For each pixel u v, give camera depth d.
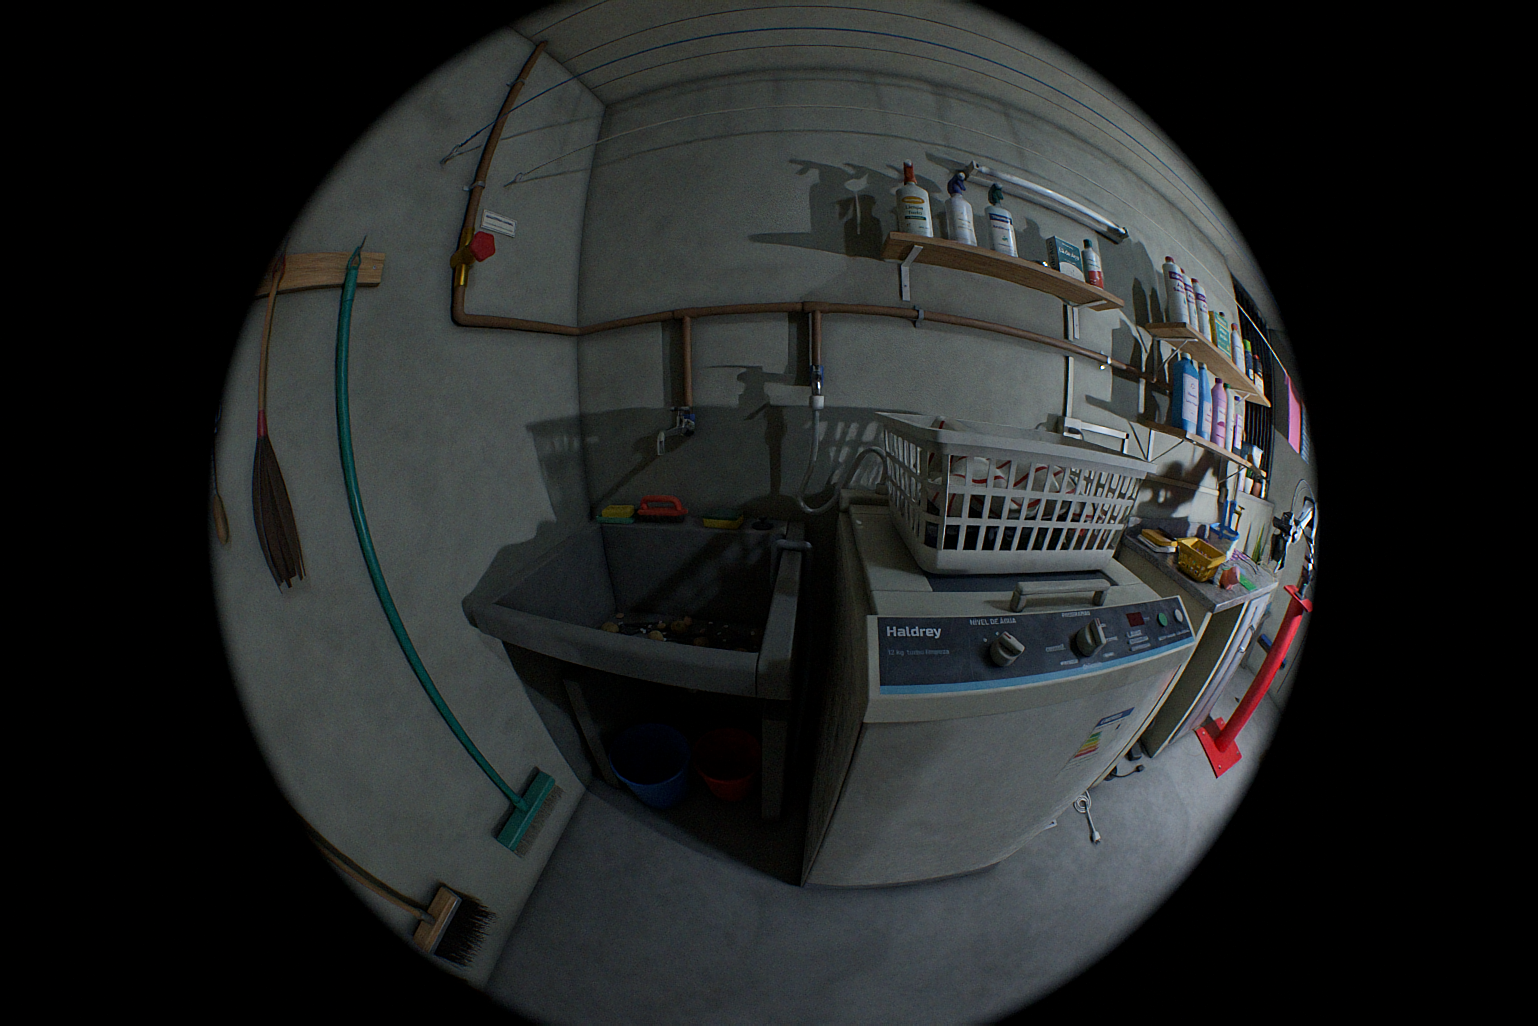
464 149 0.248
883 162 0.609
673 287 0.823
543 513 0.854
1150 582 0.671
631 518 0.971
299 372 0.145
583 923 0.426
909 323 0.777
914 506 0.499
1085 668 0.276
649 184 0.707
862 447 0.905
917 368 0.814
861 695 0.334
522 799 0.556
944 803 0.372
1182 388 0.476
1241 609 0.347
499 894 0.356
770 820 0.876
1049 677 0.283
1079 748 0.313
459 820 0.381
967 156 0.540
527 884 0.472
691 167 0.679
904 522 0.570
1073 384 0.732
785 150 0.633
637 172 0.691
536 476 0.816
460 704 0.511
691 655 0.479
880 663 0.331
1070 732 0.302
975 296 0.716
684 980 0.310
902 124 0.534
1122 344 0.637
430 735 0.404
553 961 0.251
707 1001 0.244
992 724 0.305
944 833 0.415
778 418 0.911
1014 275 0.601
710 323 0.848
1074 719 0.293
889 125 0.545
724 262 0.785
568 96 0.397
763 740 0.763
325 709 0.175
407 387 0.393
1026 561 0.450
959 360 0.786
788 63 0.446
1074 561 0.439
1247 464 0.383
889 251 0.647
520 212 0.517
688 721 1.285
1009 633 0.331
